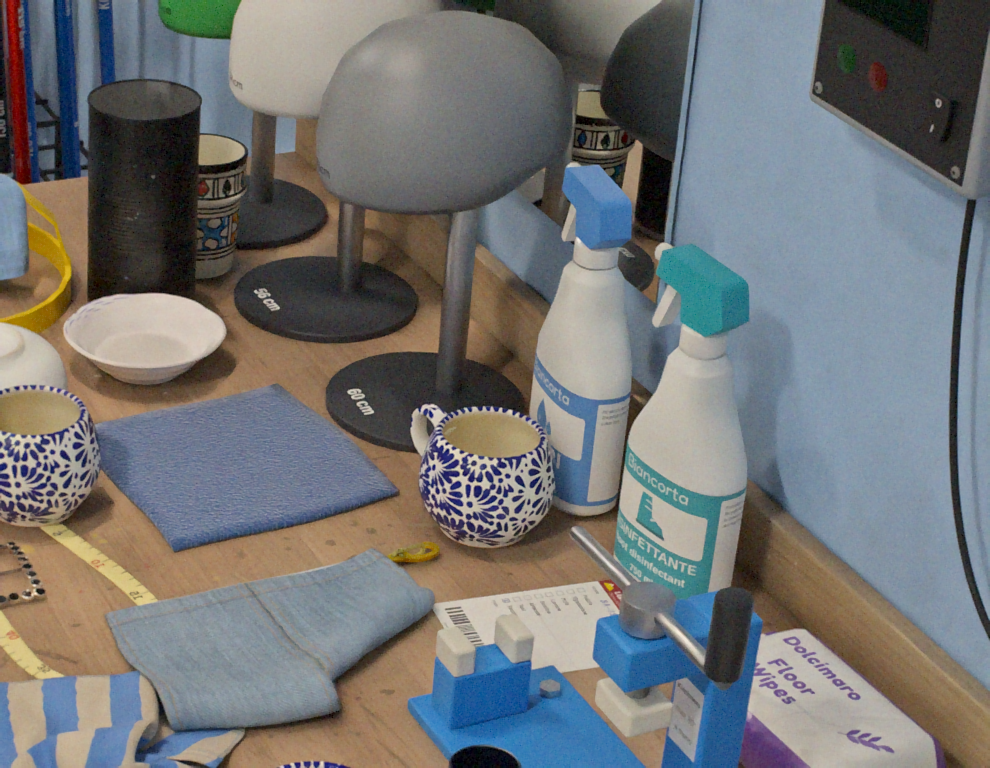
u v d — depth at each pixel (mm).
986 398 1480
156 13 2810
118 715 1489
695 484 1620
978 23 1343
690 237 1778
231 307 2068
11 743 1462
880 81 1436
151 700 1493
